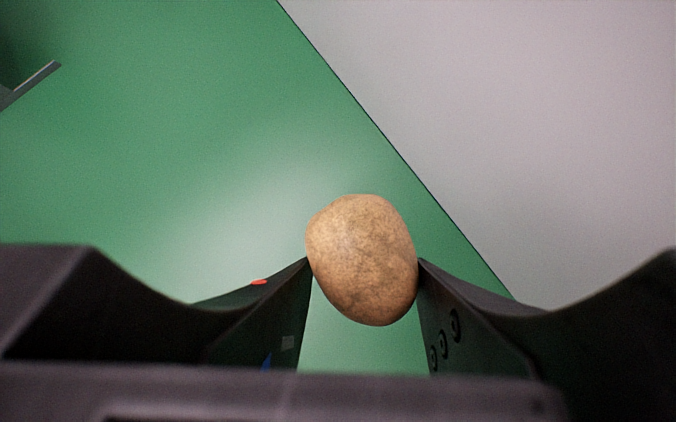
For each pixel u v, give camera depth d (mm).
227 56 481
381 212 115
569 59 141
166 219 466
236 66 478
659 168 137
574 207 202
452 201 389
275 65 474
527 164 215
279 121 467
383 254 108
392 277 109
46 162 486
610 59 126
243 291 88
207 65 482
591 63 133
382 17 253
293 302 112
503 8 153
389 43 270
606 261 209
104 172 479
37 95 497
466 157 284
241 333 68
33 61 502
